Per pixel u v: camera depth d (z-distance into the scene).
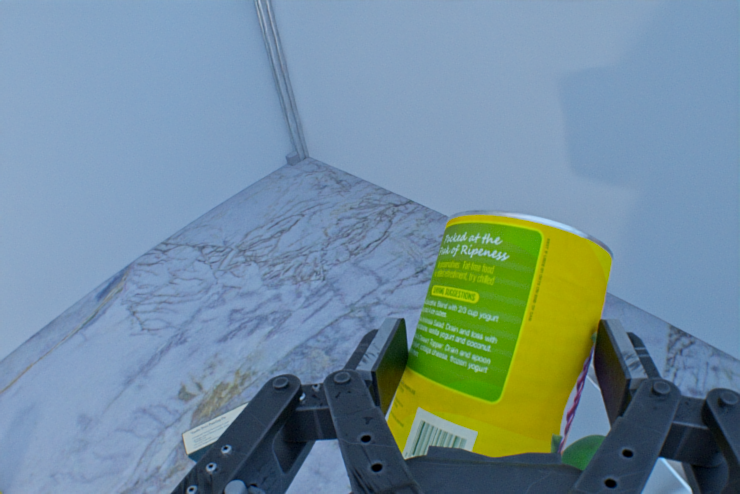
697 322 0.446
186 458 0.435
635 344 0.105
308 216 0.817
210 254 0.764
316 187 0.902
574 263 0.118
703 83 0.299
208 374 0.540
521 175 0.566
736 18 0.236
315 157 1.007
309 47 0.750
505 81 0.490
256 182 0.964
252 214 0.854
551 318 0.115
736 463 0.051
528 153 0.533
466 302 0.127
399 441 0.126
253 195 0.917
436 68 0.562
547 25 0.397
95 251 0.702
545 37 0.409
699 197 0.367
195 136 0.788
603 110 0.409
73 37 0.504
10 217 0.533
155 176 0.752
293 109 0.924
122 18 0.556
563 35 0.390
